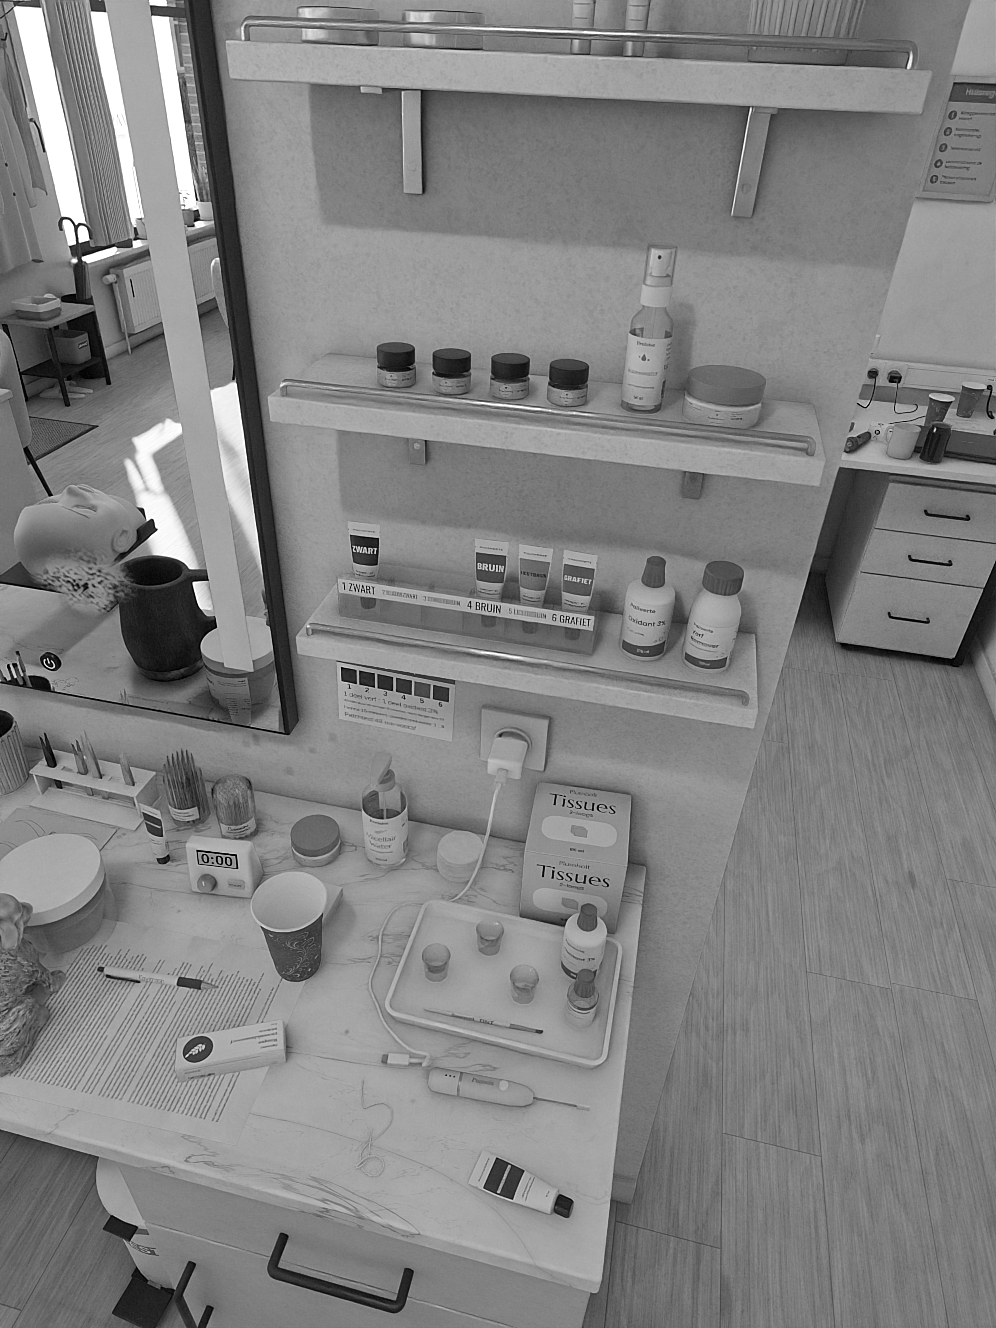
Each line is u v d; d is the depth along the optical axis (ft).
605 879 3.201
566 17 2.099
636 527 2.812
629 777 3.422
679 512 2.750
